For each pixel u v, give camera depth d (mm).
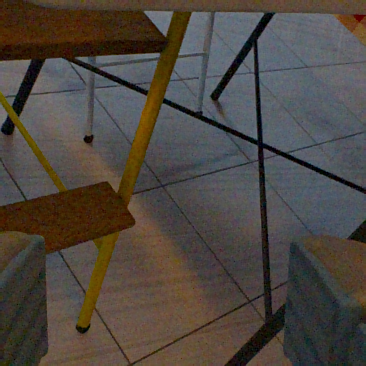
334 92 2215
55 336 1027
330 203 1700
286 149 1788
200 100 1662
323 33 2566
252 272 1361
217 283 1288
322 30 2584
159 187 1413
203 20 2115
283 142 1807
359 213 1735
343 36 2653
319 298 85
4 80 1412
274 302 1328
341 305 79
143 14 698
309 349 90
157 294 1192
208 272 1298
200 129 1650
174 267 1261
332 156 1886
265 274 990
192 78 1817
